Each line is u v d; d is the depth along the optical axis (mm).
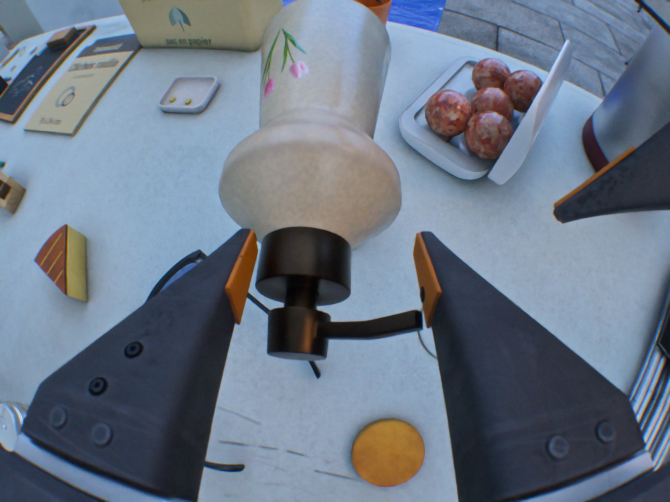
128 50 438
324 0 134
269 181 97
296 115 105
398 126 354
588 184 64
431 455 240
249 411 258
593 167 334
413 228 311
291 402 260
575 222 308
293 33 129
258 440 248
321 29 126
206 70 404
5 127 426
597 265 290
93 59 445
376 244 306
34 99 441
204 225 319
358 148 95
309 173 95
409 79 381
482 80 322
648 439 201
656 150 50
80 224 327
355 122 117
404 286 292
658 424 203
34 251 317
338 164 94
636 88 224
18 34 733
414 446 233
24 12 609
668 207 52
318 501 228
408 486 231
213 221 320
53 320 286
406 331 80
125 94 402
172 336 60
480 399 50
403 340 276
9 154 391
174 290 72
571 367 52
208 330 64
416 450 232
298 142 91
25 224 333
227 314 76
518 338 60
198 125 366
